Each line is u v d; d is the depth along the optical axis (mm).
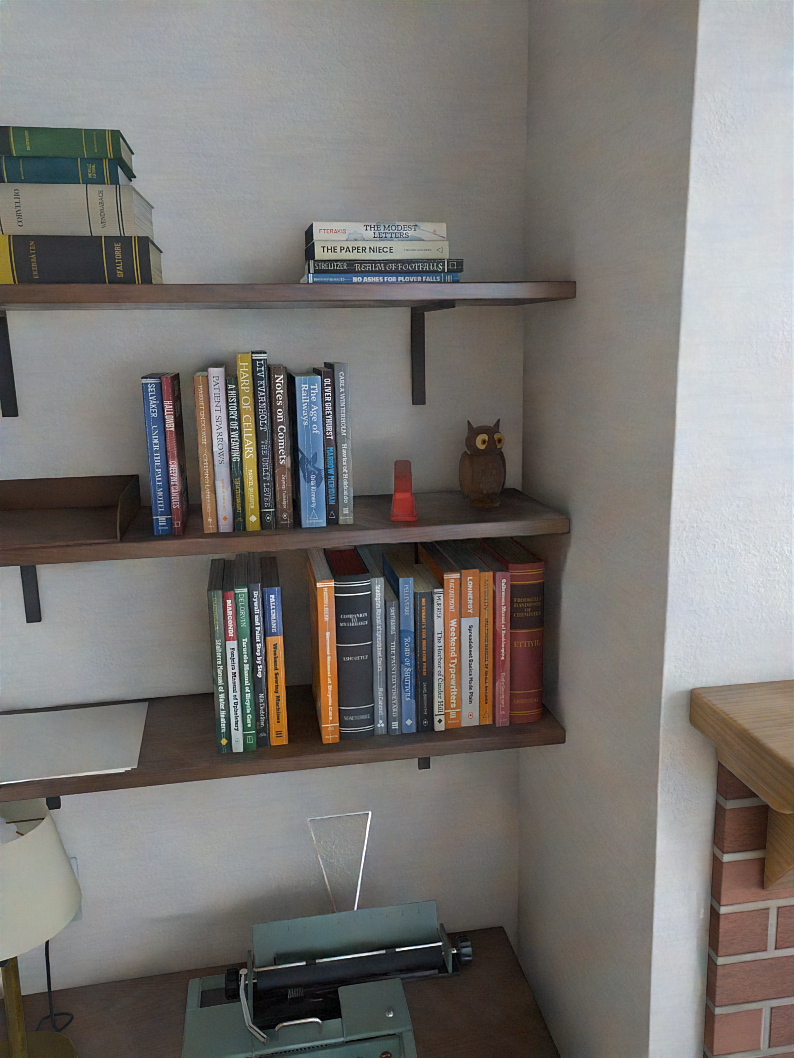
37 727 1284
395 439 1379
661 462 939
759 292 890
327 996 1308
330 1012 1364
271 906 1511
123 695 1388
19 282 1040
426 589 1218
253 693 1228
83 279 1050
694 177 854
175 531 1126
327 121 1265
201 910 1489
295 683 1434
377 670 1226
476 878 1571
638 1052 1096
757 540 949
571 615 1233
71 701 1376
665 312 913
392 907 1387
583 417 1149
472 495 1268
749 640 973
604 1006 1199
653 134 920
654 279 933
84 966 1472
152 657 1384
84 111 1209
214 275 1282
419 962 1337
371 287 1076
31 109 1198
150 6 1198
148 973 1496
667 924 1033
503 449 1414
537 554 1367
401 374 1359
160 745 1228
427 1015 1378
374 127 1278
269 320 1308
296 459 1196
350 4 1240
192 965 1507
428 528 1153
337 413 1140
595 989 1229
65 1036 1330
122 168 1085
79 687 1373
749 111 850
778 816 975
